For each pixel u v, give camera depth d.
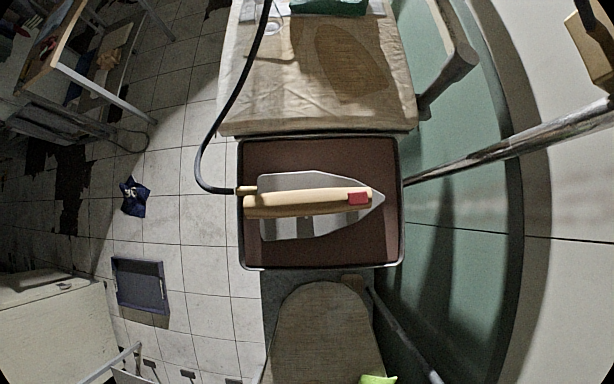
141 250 1.322
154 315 1.283
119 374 0.892
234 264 1.290
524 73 0.222
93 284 1.171
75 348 0.835
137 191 1.315
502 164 0.312
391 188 0.393
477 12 0.277
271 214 0.273
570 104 0.155
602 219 0.122
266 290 0.671
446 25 0.263
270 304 0.667
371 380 0.339
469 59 0.249
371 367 0.350
